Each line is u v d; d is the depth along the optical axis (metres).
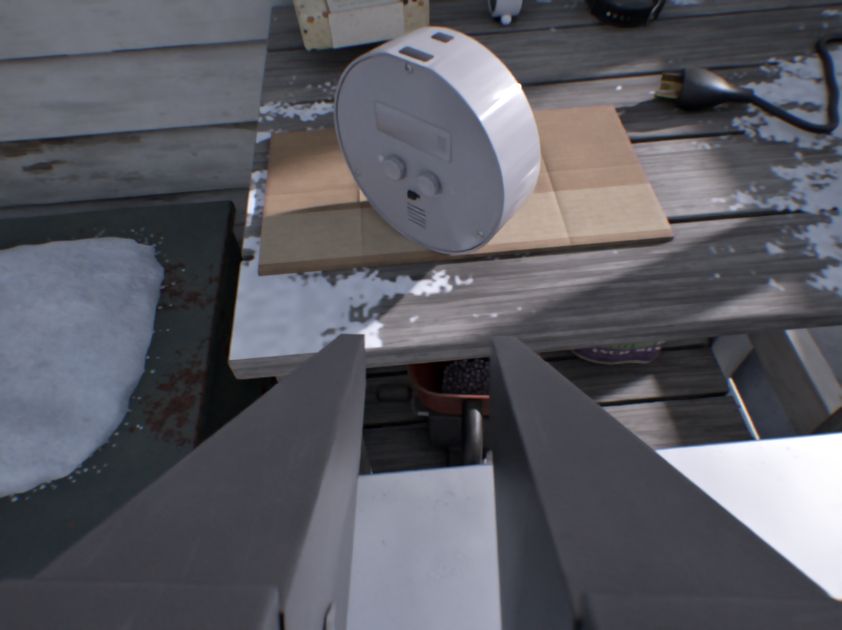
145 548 0.061
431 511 0.300
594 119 0.493
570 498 0.070
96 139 0.780
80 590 0.052
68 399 0.563
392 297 0.396
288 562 0.060
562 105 0.514
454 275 0.405
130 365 0.595
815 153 0.464
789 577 0.059
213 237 0.709
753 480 0.303
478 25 0.598
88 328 0.602
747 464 0.308
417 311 0.388
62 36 0.661
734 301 0.383
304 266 0.409
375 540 0.293
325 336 0.379
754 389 1.161
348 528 0.101
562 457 0.079
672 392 0.974
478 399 0.740
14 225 0.734
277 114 0.522
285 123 0.514
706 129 0.487
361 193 0.451
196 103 0.741
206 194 0.867
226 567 0.059
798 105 0.501
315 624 0.070
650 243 0.415
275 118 0.519
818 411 0.866
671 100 0.512
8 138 0.757
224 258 0.692
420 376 0.828
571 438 0.084
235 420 0.088
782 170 0.454
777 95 0.509
